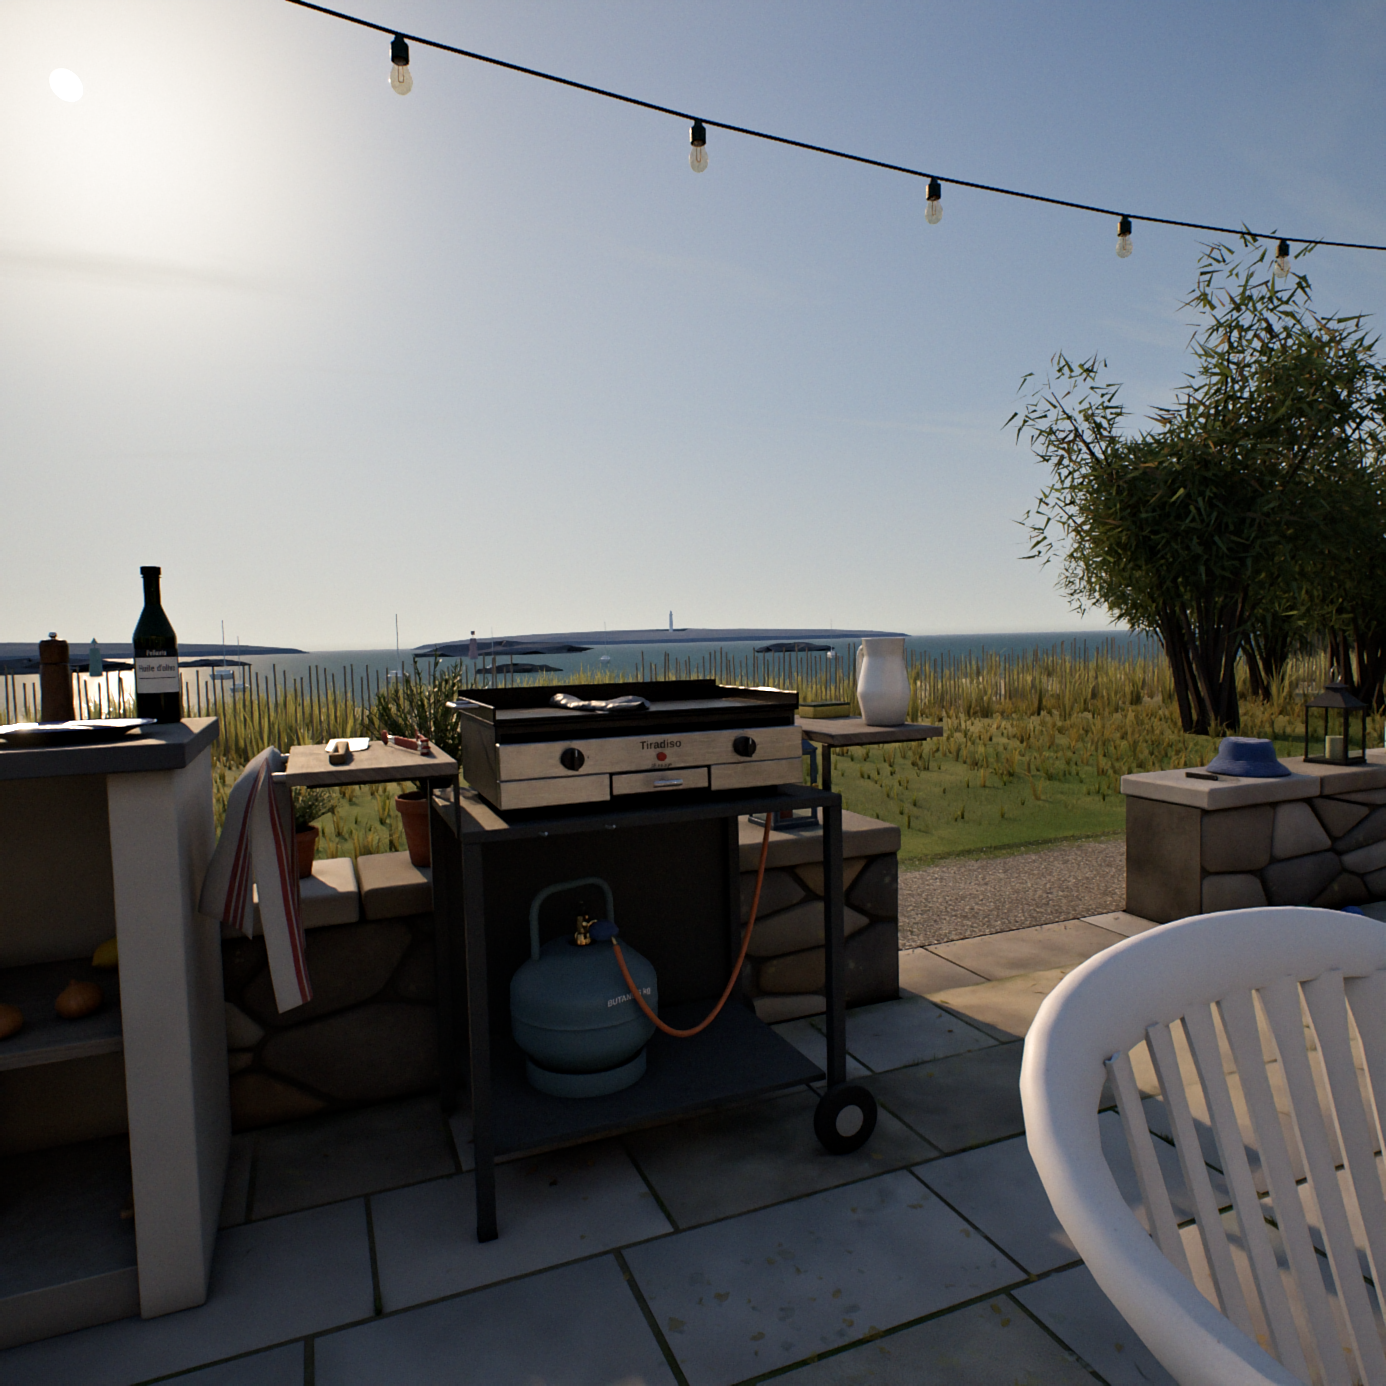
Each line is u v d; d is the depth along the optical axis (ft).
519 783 5.346
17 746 4.590
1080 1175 1.811
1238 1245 5.096
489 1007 6.939
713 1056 6.512
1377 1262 2.373
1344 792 10.936
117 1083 6.073
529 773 5.365
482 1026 5.229
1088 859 13.741
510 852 6.947
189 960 4.872
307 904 6.619
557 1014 5.856
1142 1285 1.650
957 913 11.263
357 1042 6.837
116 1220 5.153
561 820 5.411
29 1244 4.962
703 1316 4.667
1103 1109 6.606
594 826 5.427
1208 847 10.159
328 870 7.377
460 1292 4.904
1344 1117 2.453
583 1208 5.583
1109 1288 1.679
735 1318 4.647
